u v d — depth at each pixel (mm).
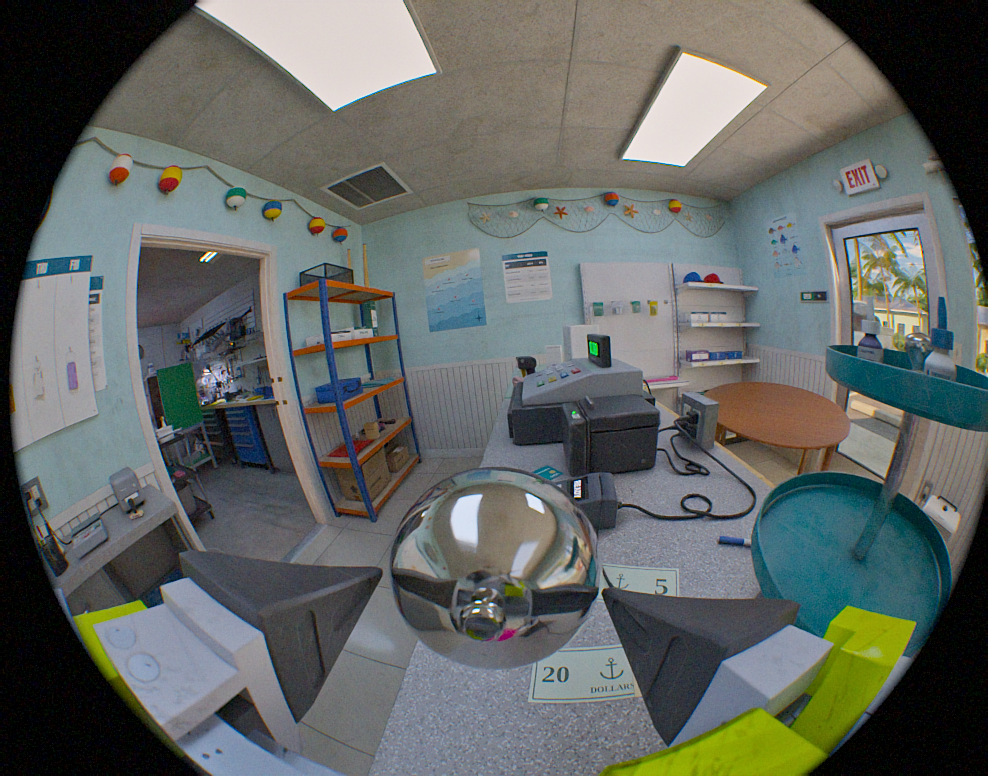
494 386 2655
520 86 874
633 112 1006
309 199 1572
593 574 72
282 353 1489
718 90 568
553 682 161
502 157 1619
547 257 2343
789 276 1432
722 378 2355
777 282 1606
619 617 61
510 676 173
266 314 1384
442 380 2690
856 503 116
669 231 2150
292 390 1585
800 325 1425
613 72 701
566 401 714
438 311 2542
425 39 471
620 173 1823
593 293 2329
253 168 907
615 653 180
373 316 2281
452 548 68
